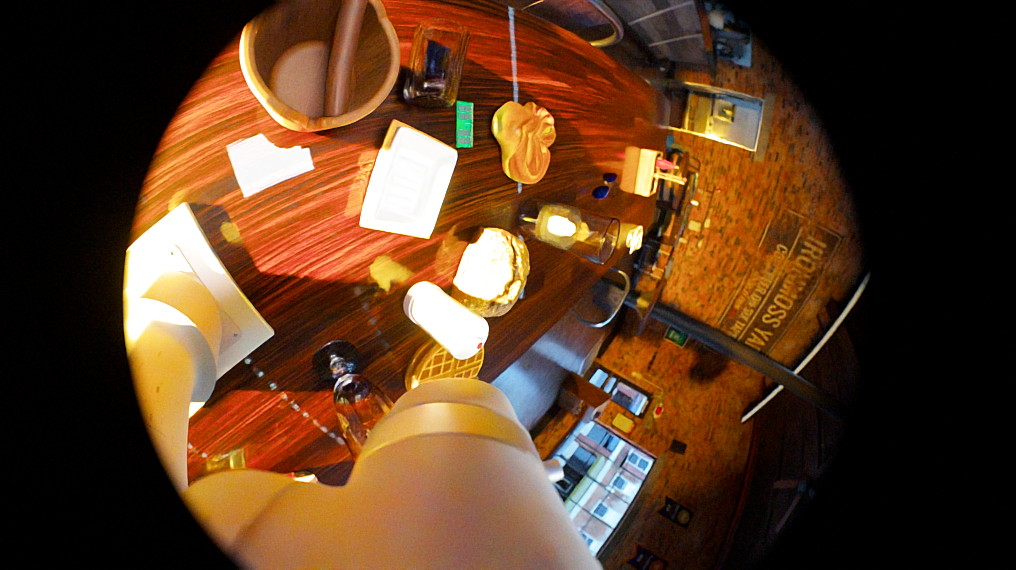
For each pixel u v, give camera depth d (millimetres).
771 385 4462
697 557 2608
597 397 4935
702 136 3607
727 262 4518
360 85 171
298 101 150
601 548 3435
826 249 2444
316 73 146
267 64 95
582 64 410
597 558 3209
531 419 4894
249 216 173
